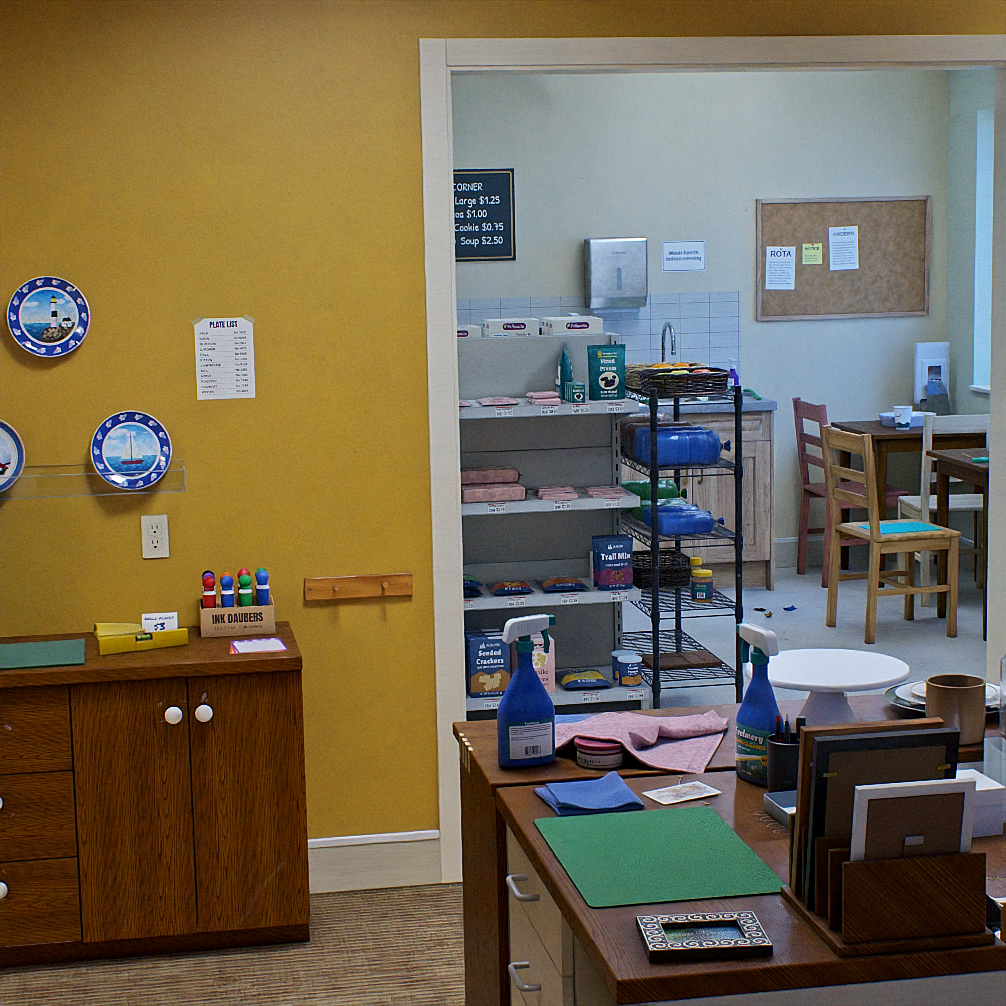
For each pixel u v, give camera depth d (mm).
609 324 9846
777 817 3238
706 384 7048
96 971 4925
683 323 9912
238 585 5244
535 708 3579
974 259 9778
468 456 7260
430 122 5217
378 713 5427
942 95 9988
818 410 9489
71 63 5052
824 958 2658
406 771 5464
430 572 5399
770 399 10046
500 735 3584
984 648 8246
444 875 5507
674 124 9766
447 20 5204
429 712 5452
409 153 5234
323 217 5217
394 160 5230
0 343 5116
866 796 2643
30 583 5213
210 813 4933
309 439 5291
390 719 5435
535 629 3577
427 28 5198
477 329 7384
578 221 9747
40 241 5099
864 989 2661
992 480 5795
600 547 7132
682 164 9800
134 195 5124
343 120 5192
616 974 2618
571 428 7314
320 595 5338
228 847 4953
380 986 4790
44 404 5156
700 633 8646
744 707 3472
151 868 4926
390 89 5203
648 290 9857
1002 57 5469
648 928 2732
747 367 10002
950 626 8449
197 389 5220
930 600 9254
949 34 5450
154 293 5167
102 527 5226
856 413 10138
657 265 9848
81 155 5087
